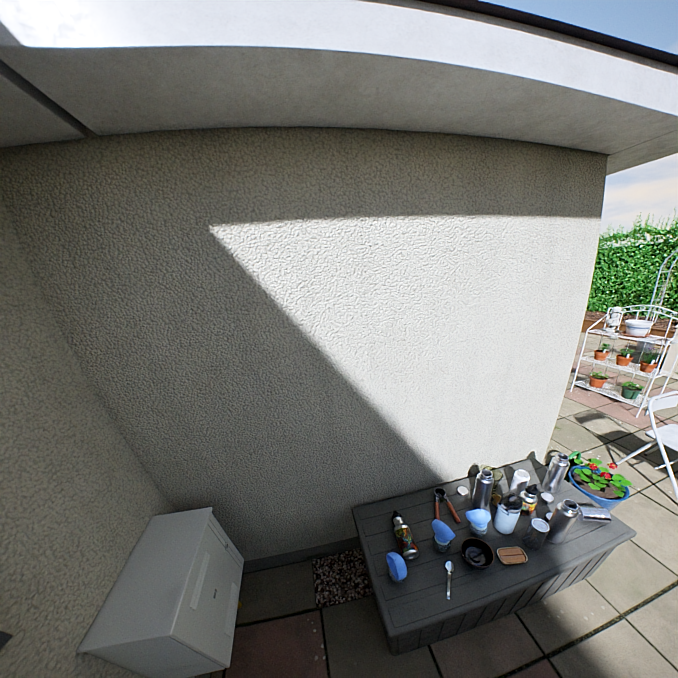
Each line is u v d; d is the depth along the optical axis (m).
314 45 0.362
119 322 0.678
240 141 0.588
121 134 0.526
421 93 0.497
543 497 1.036
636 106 0.518
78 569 0.507
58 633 0.415
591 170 0.817
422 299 0.857
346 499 1.146
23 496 0.453
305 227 0.698
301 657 0.836
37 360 0.567
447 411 1.074
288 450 0.966
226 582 0.799
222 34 0.330
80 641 0.445
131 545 0.693
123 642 0.448
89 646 0.438
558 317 1.025
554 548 0.823
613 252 4.951
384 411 0.997
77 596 0.478
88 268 0.614
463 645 0.829
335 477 1.075
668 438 1.378
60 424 0.592
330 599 1.070
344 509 1.171
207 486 0.948
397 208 0.732
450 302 0.884
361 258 0.763
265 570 1.228
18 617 0.369
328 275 0.761
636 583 0.926
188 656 0.539
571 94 0.490
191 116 0.501
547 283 0.949
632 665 0.697
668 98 0.523
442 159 0.705
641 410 2.258
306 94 0.478
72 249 0.589
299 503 1.090
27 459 0.486
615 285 5.063
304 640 0.898
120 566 0.625
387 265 0.788
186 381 0.782
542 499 1.036
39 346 0.579
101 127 0.480
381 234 0.750
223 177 0.611
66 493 0.552
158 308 0.689
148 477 0.871
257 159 0.612
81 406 0.670
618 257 4.929
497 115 0.584
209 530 0.809
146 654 0.497
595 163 0.810
